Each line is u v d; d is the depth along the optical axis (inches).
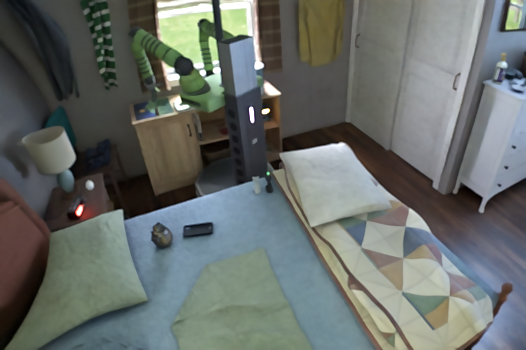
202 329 51.19
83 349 44.40
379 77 134.87
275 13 116.50
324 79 145.19
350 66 148.00
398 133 136.55
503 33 93.08
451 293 54.39
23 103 75.83
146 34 77.82
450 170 114.54
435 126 118.13
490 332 76.61
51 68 83.86
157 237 62.79
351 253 62.66
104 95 101.39
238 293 57.49
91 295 48.13
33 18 77.48
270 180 78.68
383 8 122.62
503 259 96.49
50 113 91.46
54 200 71.74
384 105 136.95
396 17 118.44
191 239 67.25
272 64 124.84
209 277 59.73
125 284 51.76
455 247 100.07
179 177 114.15
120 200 100.42
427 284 57.57
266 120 128.19
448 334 50.54
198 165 115.84
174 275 59.74
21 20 77.09
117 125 108.66
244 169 95.31
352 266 60.43
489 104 100.09
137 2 90.76
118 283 51.37
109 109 104.55
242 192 80.00
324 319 54.59
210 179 105.49
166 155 108.16
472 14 94.08
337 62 144.53
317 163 77.60
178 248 65.09
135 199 110.76
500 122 98.48
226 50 78.08
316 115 152.45
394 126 136.99
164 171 110.43
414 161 132.24
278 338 50.72
